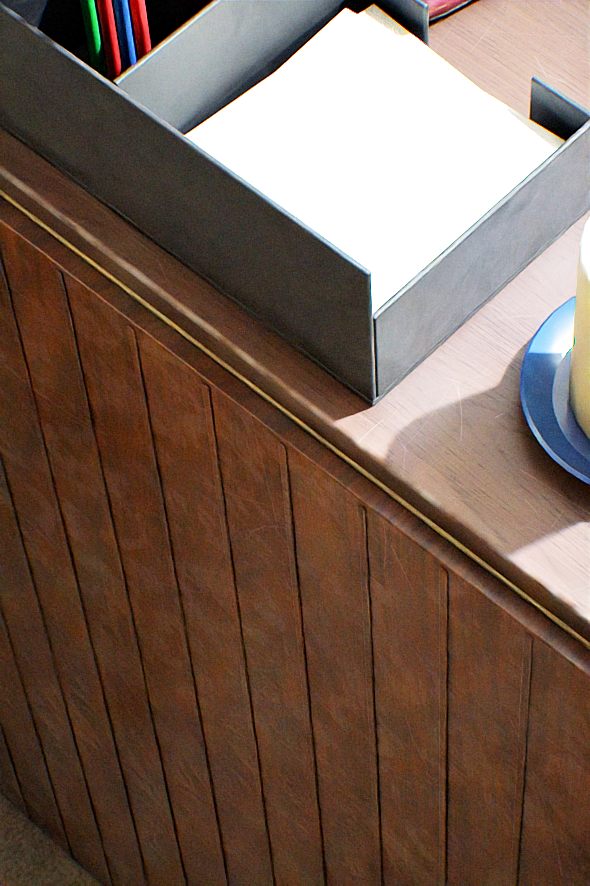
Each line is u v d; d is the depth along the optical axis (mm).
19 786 1876
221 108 1131
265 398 1107
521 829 1195
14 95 1133
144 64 1066
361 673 1212
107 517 1327
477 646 1089
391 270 1073
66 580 1457
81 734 1656
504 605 1047
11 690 1712
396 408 1078
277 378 1089
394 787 1284
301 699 1299
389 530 1076
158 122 1047
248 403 1105
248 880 1597
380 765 1278
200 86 1108
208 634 1337
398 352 1065
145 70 1069
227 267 1090
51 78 1093
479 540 1045
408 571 1090
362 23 1146
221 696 1391
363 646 1187
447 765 1210
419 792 1263
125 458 1252
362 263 1075
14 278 1200
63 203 1144
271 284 1070
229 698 1383
